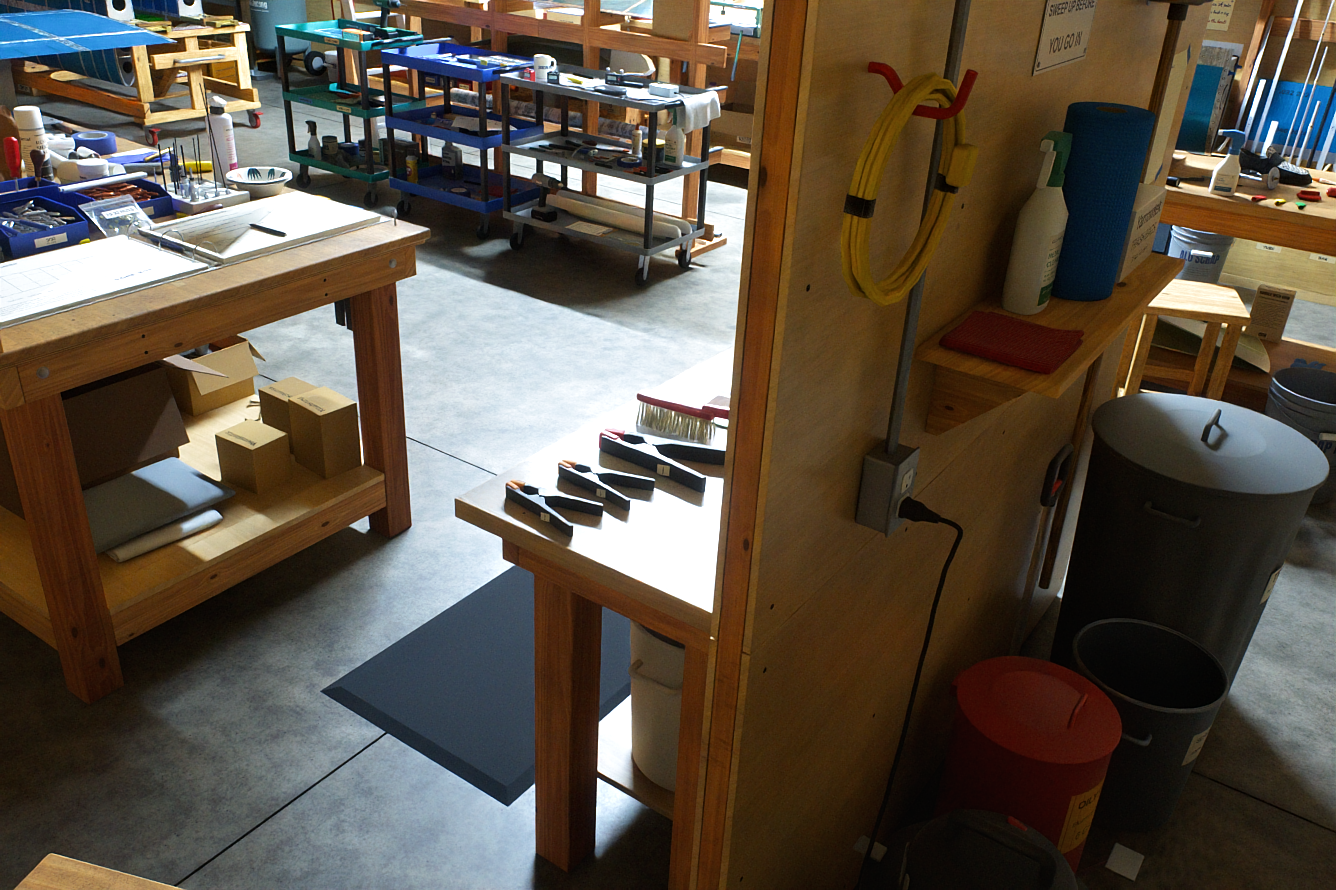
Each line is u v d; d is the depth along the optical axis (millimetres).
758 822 1610
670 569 1712
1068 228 1714
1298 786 2556
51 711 2572
